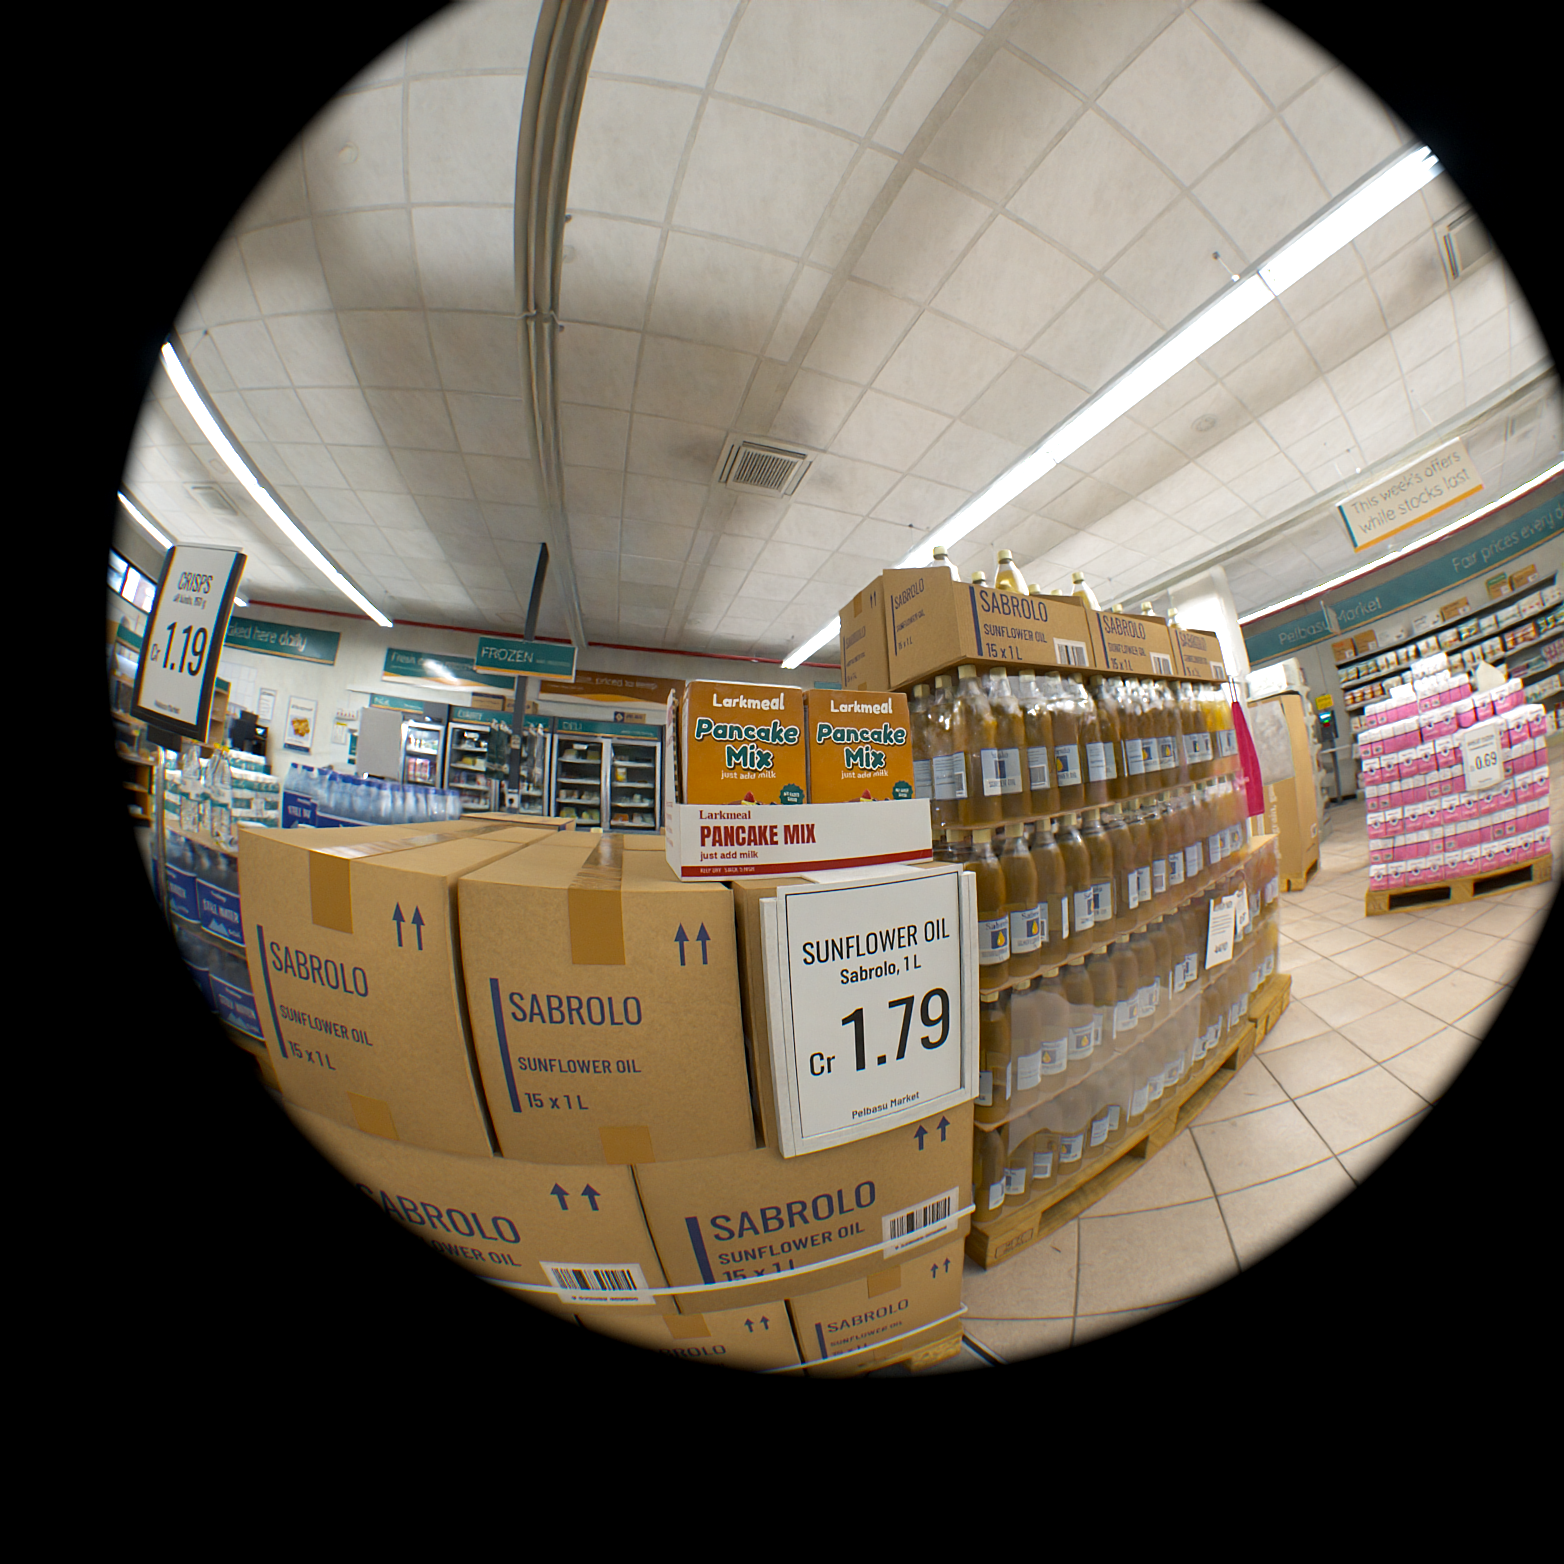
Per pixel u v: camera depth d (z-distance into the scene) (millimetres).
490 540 3542
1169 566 4719
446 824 715
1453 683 1491
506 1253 134
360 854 285
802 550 4217
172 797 1043
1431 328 1289
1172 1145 670
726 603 5207
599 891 358
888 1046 399
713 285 1802
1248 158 974
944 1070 411
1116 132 1064
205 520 2014
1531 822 692
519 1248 147
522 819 1021
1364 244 1078
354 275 1128
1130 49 717
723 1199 273
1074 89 937
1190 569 3982
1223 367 2136
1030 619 998
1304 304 1569
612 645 5958
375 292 1270
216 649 318
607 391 2310
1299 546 4191
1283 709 2687
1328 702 4970
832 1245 277
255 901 181
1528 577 2160
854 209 1506
